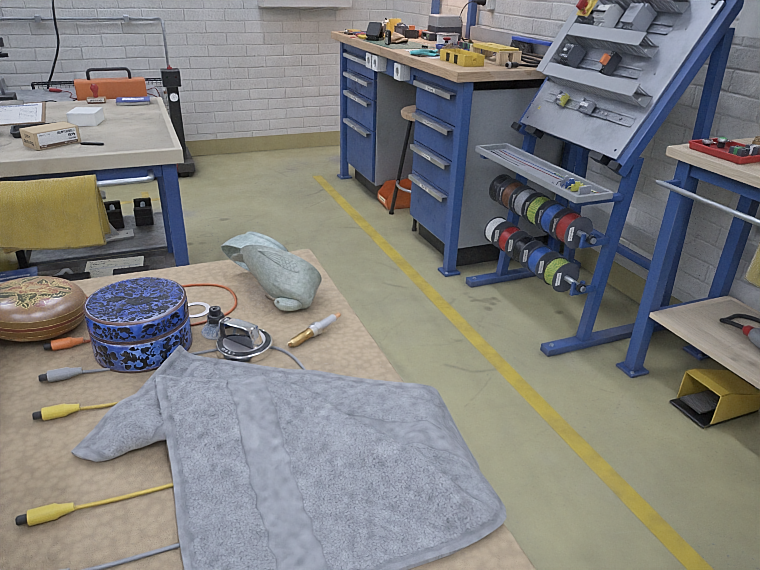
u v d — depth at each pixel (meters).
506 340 2.295
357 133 3.656
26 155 1.532
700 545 1.491
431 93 2.687
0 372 0.600
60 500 0.461
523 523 1.536
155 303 0.612
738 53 2.002
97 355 0.608
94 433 0.510
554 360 2.185
